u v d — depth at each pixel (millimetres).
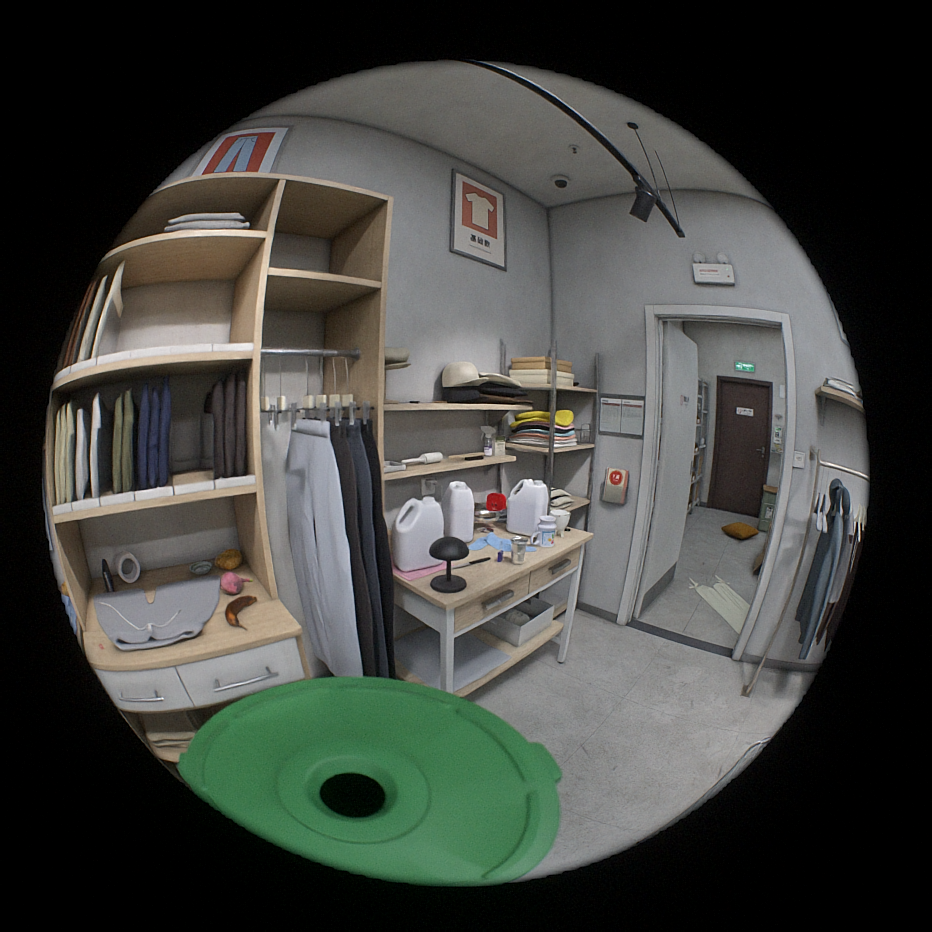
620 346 2202
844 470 969
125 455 726
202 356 804
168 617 809
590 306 2303
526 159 1690
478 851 324
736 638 1940
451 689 1348
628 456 2273
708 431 5130
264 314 1273
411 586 1339
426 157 1592
